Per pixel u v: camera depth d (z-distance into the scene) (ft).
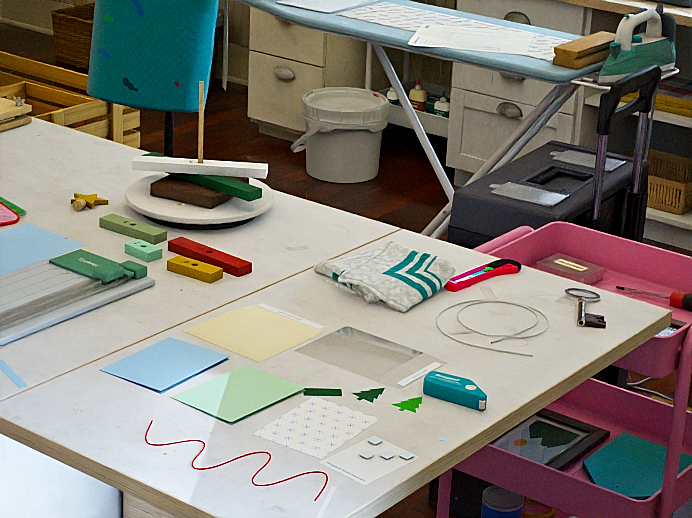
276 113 19.375
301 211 8.917
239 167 8.718
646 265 9.356
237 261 8.026
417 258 7.976
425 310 7.687
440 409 6.709
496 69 12.139
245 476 6.102
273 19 19.009
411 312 7.656
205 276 7.878
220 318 7.452
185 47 14.353
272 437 6.404
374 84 19.683
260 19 19.134
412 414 6.654
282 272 8.056
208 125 20.078
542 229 9.516
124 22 14.284
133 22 14.255
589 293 7.943
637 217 11.534
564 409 9.919
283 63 19.096
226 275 7.984
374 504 5.995
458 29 12.900
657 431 9.614
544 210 10.388
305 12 13.291
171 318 7.458
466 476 11.282
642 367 8.194
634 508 8.462
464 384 6.779
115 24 14.331
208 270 7.896
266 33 19.135
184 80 14.444
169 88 14.426
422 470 6.224
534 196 10.648
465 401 6.729
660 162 17.556
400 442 6.418
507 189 10.759
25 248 8.198
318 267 8.043
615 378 11.675
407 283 7.758
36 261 8.039
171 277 7.927
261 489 6.015
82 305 7.453
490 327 7.533
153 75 14.367
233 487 6.020
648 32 12.205
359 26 12.906
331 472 6.162
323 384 6.879
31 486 7.061
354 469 6.191
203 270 7.893
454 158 17.961
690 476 8.866
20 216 8.615
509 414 6.702
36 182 9.170
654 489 8.946
